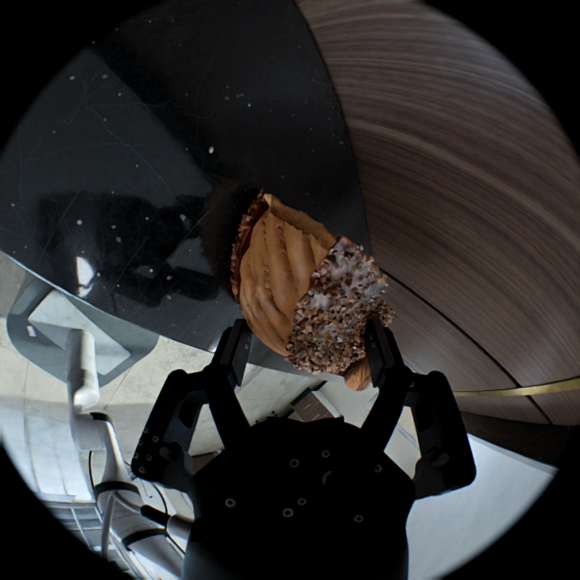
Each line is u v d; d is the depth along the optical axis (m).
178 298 0.119
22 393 0.437
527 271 0.075
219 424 0.069
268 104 0.080
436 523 1.004
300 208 0.138
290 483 0.055
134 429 1.262
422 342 0.332
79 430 0.225
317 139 0.110
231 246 0.123
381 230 0.196
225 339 0.123
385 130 0.097
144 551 0.092
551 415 0.080
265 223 0.098
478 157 0.062
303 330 0.093
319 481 0.054
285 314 0.101
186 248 0.105
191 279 0.118
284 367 0.283
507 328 0.119
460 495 1.145
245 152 0.092
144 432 0.065
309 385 3.477
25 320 0.266
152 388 1.164
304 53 0.065
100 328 0.468
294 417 3.809
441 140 0.073
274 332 0.112
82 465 0.996
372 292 0.089
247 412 2.483
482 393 0.232
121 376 0.942
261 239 0.097
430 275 0.181
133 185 0.069
